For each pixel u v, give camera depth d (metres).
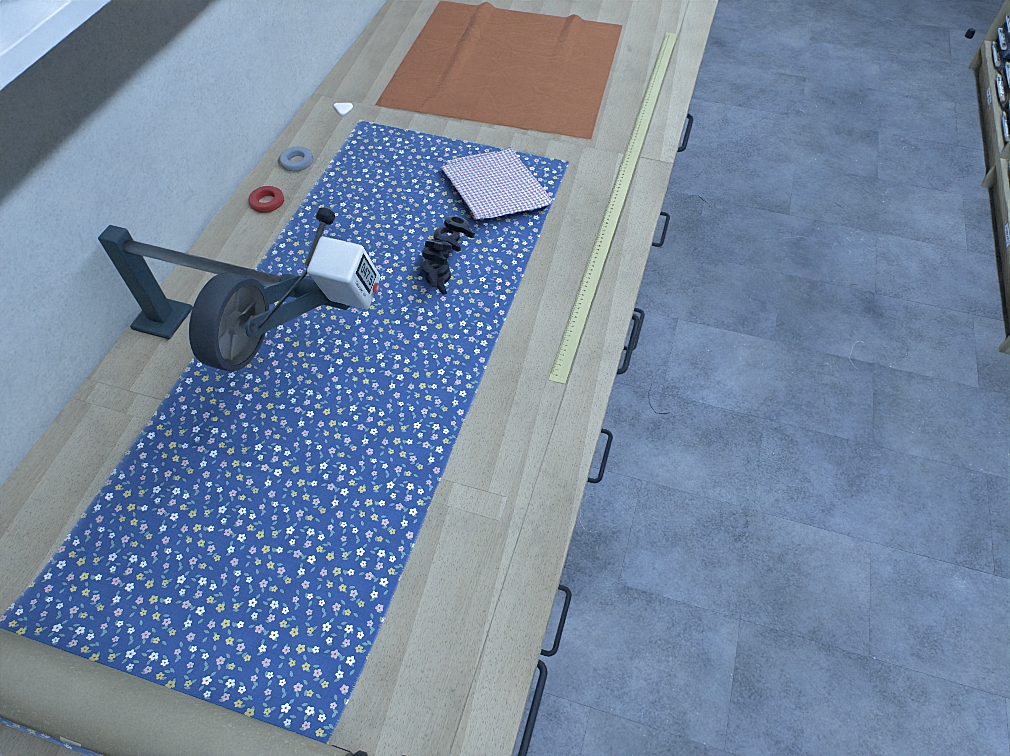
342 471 0.999
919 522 1.933
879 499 1.971
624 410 2.134
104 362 1.107
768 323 2.330
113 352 1.118
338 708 0.815
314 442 1.025
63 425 1.041
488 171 1.349
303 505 0.970
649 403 2.149
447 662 0.855
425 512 0.965
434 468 1.003
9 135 0.881
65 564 0.919
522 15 1.698
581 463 1.010
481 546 0.939
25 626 0.857
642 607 1.797
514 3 1.731
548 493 0.983
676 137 1.436
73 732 0.703
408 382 1.087
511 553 0.935
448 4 1.725
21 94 0.883
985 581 1.840
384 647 0.864
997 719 1.653
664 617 1.783
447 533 0.949
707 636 1.757
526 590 0.905
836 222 2.606
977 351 2.269
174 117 1.149
